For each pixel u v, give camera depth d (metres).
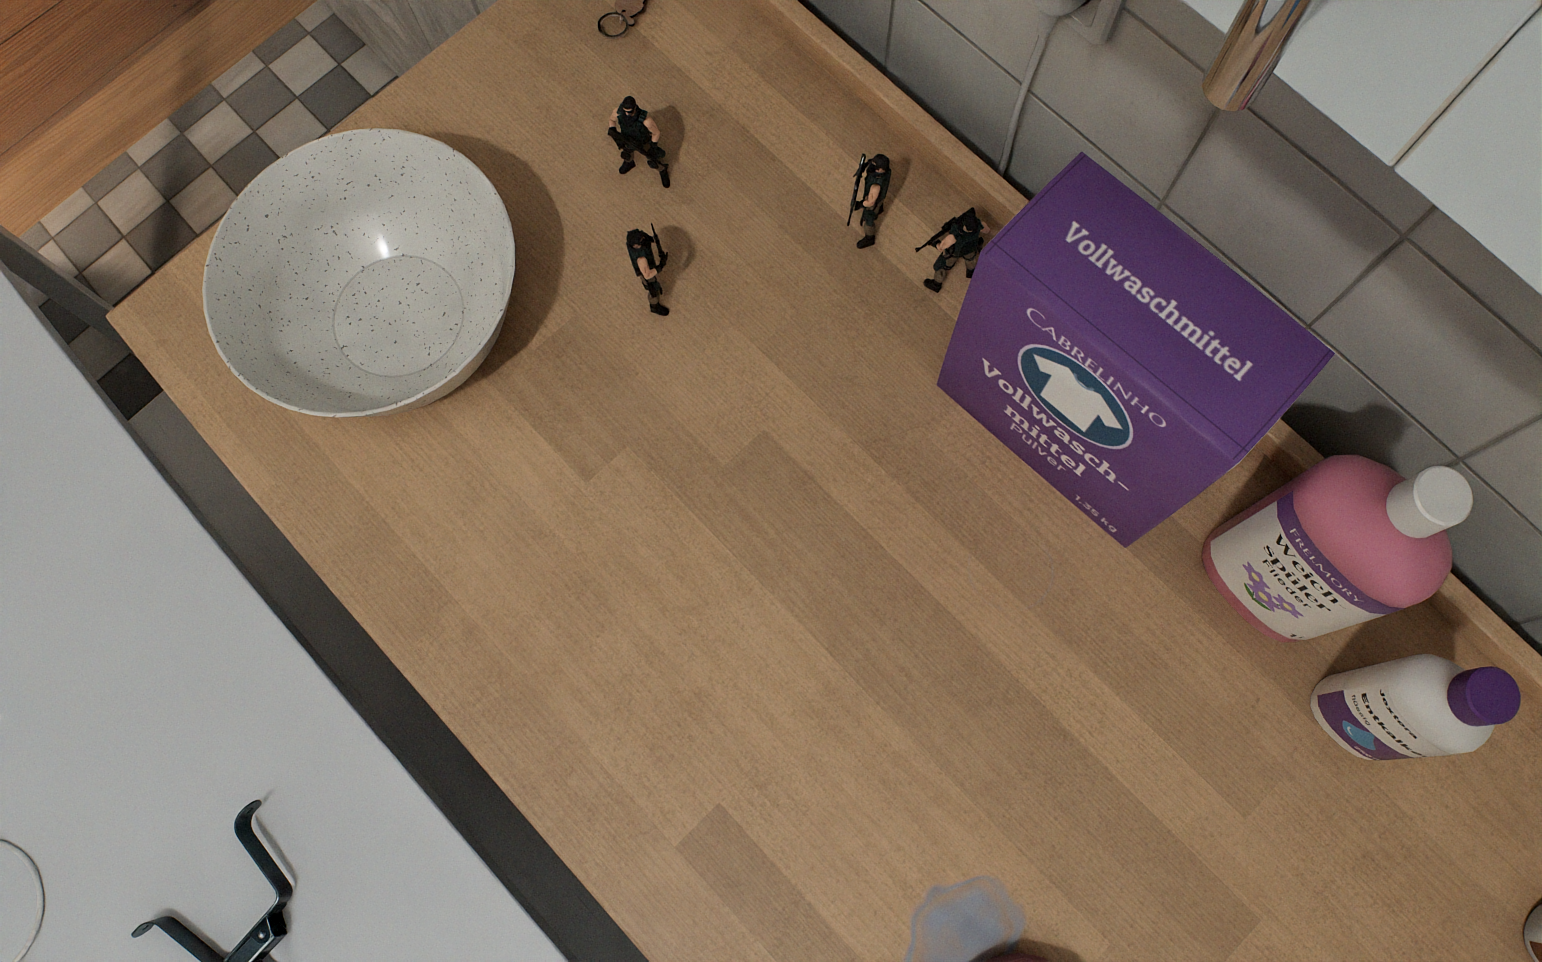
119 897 0.895
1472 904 0.795
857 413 0.906
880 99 0.954
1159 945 0.794
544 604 0.869
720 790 0.829
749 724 0.841
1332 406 0.912
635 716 0.845
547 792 0.831
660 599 0.868
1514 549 0.854
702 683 0.850
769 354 0.921
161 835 0.908
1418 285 0.740
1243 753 0.828
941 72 1.005
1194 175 0.840
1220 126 0.781
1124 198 0.692
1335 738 0.821
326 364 0.908
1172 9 0.735
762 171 0.967
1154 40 0.770
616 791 0.830
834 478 0.892
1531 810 0.811
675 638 0.860
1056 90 0.896
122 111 2.045
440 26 1.553
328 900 0.892
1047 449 0.836
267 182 0.871
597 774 0.834
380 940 0.883
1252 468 0.886
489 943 0.881
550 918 1.439
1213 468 0.670
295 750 0.924
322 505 0.895
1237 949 0.792
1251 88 0.222
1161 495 0.750
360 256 0.938
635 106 0.874
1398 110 0.249
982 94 0.980
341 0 1.933
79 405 1.011
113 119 2.041
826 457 0.896
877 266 0.940
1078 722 0.837
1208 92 0.229
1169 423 0.669
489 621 0.867
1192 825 0.815
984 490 0.886
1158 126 0.832
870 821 0.821
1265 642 0.850
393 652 0.862
